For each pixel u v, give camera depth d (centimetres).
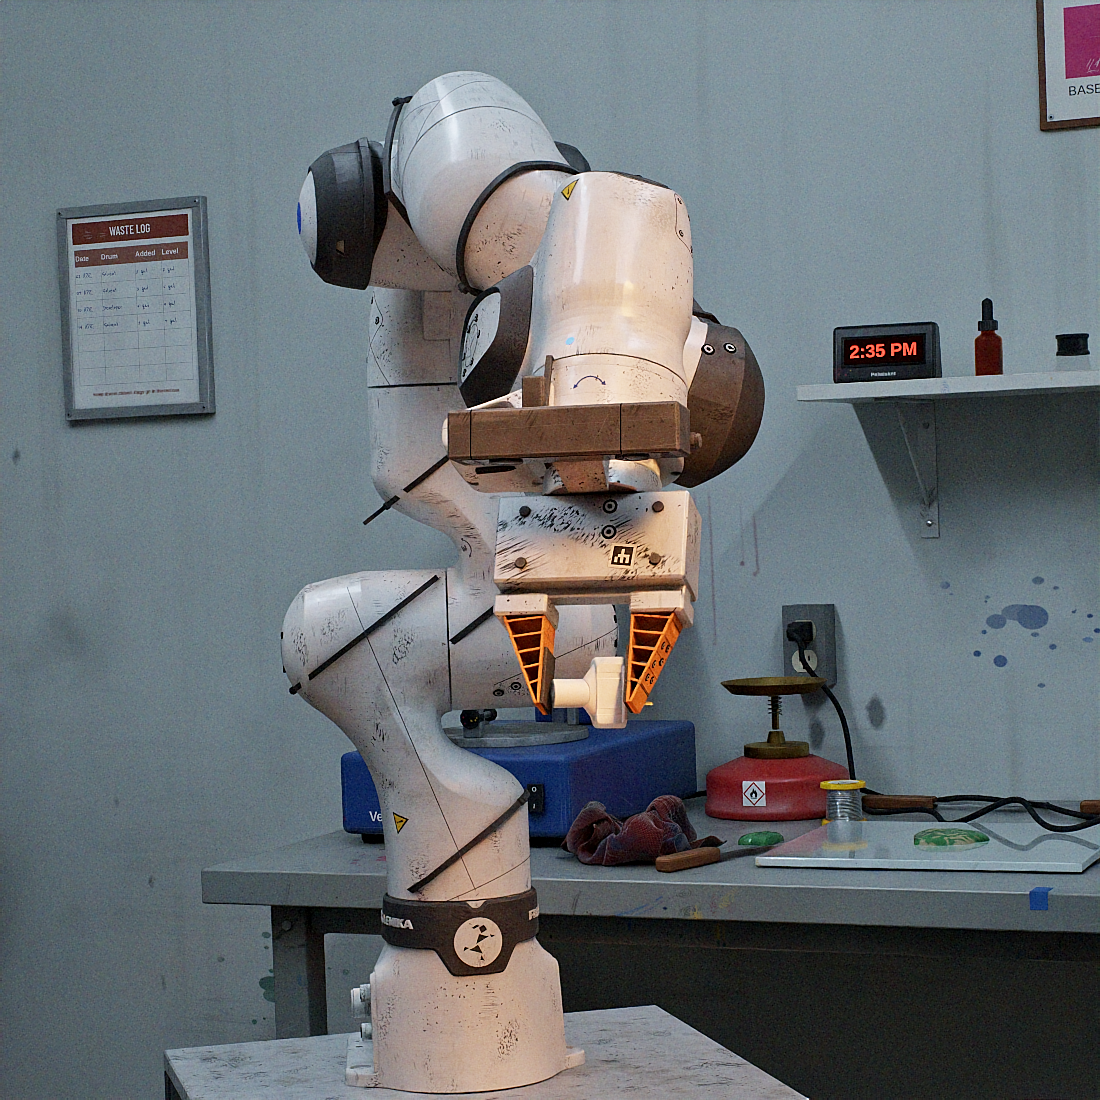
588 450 135.5
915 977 340.7
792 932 276.6
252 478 378.0
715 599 349.9
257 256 376.3
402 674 196.0
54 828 394.1
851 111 339.8
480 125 172.2
